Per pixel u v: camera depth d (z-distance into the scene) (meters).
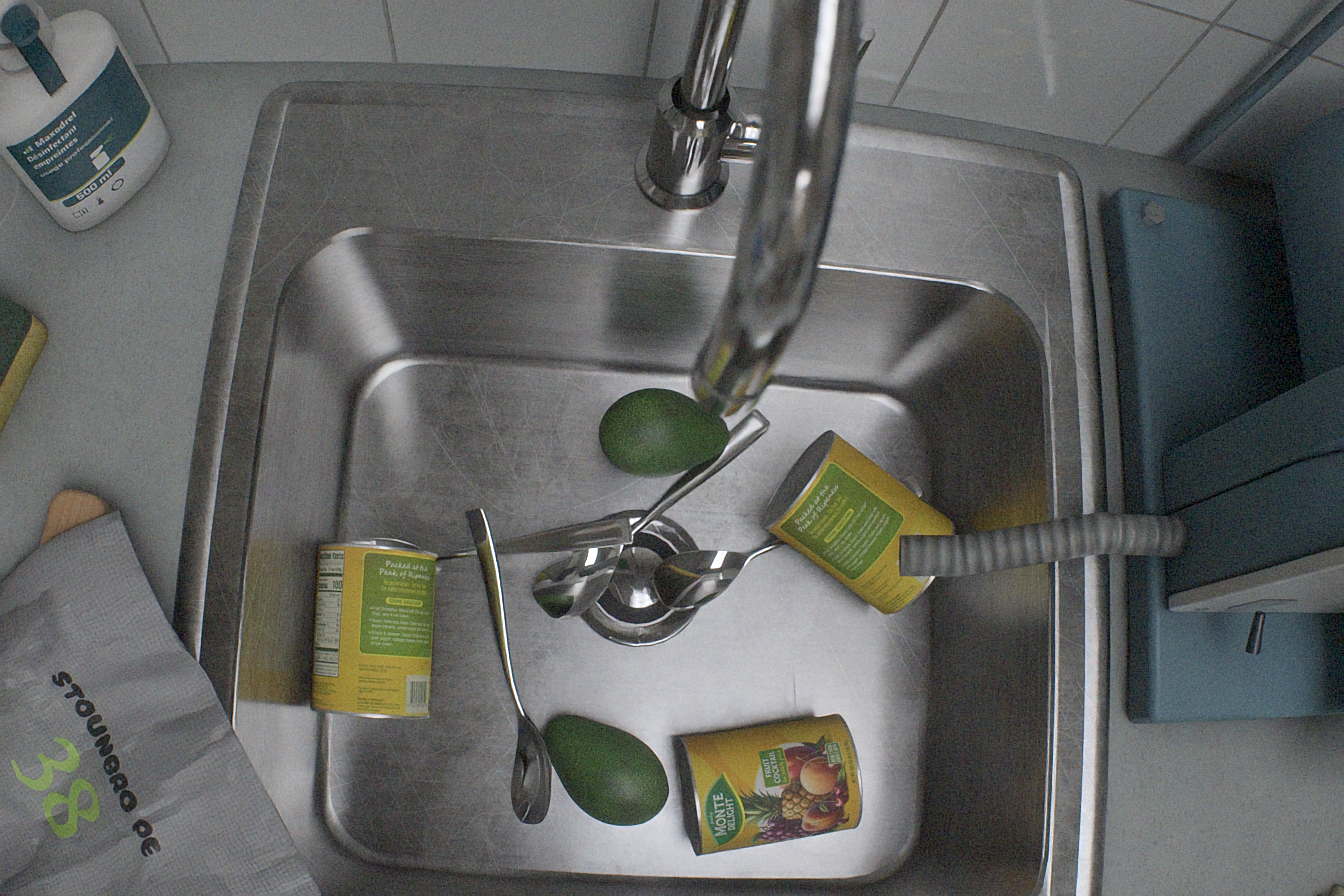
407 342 0.726
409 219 0.586
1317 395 0.433
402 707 0.628
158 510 0.535
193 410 0.549
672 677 0.717
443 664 0.701
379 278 0.635
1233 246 0.620
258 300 0.565
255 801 0.503
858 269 0.614
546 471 0.739
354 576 0.629
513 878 0.669
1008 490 0.646
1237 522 0.494
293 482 0.609
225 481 0.541
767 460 0.759
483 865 0.673
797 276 0.281
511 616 0.714
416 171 0.593
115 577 0.483
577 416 0.750
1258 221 0.628
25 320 0.516
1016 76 0.595
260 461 0.549
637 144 0.613
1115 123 0.630
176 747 0.495
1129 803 0.561
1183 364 0.594
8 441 0.531
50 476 0.530
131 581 0.486
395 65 0.611
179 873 0.473
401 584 0.638
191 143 0.584
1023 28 0.548
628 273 0.627
